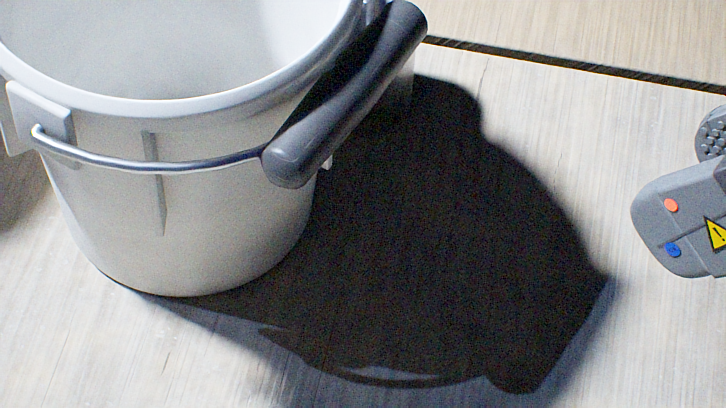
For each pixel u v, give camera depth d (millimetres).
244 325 589
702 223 498
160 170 484
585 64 790
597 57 789
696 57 792
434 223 622
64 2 578
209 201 534
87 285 597
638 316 599
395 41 515
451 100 662
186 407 566
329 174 635
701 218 497
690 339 593
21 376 571
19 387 568
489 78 671
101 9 596
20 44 552
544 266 611
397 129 651
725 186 461
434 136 650
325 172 636
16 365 574
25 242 608
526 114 659
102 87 623
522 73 674
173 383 572
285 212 573
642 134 655
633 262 614
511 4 810
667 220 511
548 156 646
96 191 535
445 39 796
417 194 631
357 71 503
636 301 603
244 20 610
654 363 586
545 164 643
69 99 476
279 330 588
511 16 804
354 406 569
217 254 568
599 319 597
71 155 484
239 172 525
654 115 662
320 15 566
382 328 590
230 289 599
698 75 784
